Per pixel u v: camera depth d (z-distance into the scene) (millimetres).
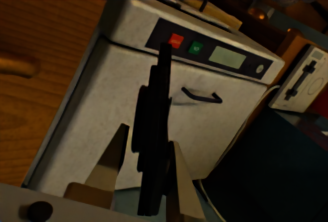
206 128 632
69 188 118
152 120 147
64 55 299
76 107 429
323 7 2057
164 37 435
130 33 401
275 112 787
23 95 299
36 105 313
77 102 428
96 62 409
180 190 145
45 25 274
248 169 818
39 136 335
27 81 293
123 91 449
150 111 160
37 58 286
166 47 195
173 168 159
